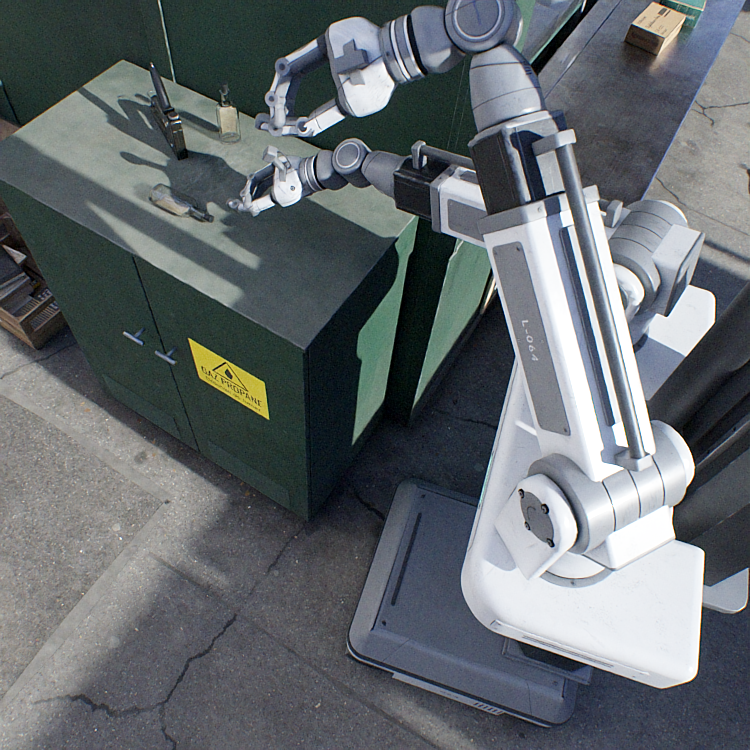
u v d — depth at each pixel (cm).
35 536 182.9
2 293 217.1
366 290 130.1
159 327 143.3
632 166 135.9
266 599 178.0
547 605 73.8
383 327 156.2
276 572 182.2
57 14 153.9
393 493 177.9
